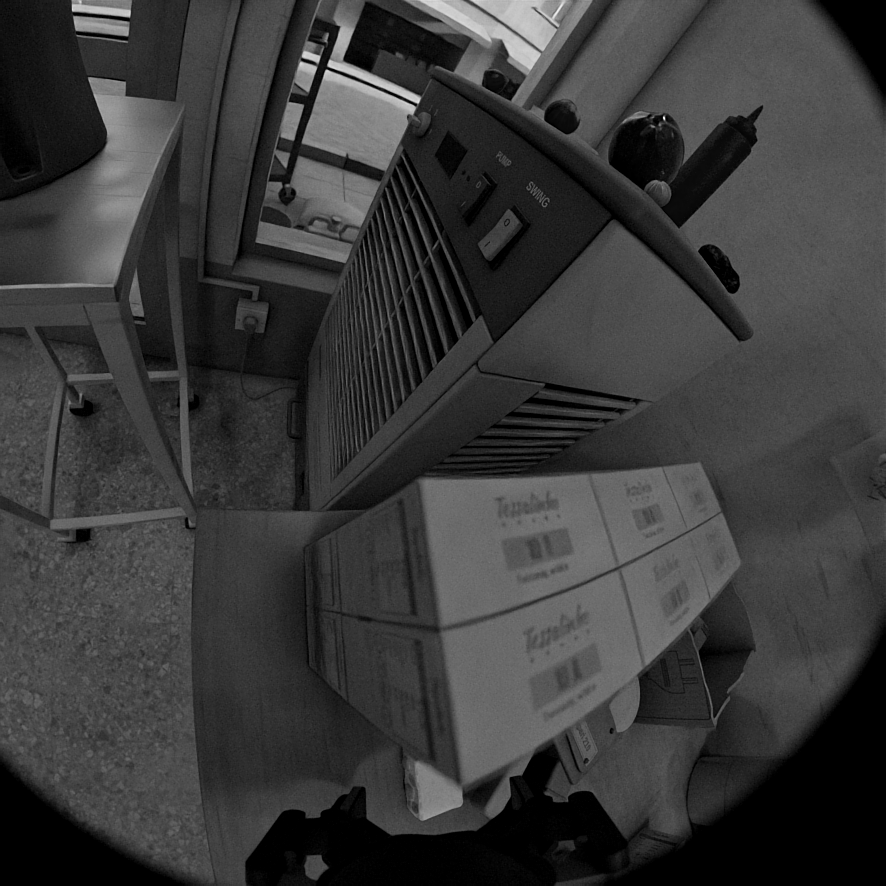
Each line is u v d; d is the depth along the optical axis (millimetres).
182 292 789
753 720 186
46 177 167
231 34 364
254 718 135
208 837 76
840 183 206
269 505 904
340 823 71
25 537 526
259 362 1085
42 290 136
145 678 496
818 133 218
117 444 787
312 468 754
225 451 937
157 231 636
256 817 94
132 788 316
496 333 247
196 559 181
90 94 188
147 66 378
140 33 331
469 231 297
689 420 413
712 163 267
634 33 396
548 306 205
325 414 699
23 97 123
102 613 535
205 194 586
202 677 139
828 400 234
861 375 198
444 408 303
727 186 362
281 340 1012
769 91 268
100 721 383
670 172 223
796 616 203
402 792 130
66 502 631
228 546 195
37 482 611
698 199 299
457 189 326
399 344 427
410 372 372
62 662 419
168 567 680
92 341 874
